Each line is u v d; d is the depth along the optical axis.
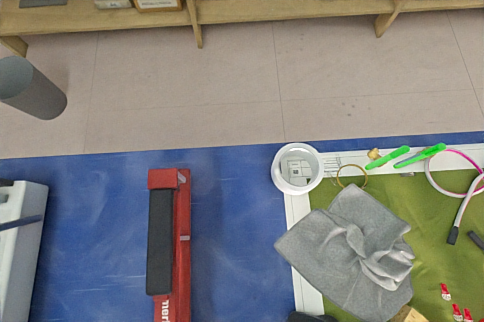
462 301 0.457
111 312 0.464
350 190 0.503
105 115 1.575
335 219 0.484
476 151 0.537
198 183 0.529
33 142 1.533
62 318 0.463
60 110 1.561
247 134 1.521
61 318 0.463
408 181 0.521
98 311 0.465
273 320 0.456
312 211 0.496
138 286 0.476
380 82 1.603
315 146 0.547
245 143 1.505
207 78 1.636
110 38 1.740
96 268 0.486
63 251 0.496
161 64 1.673
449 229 0.493
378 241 0.484
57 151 1.514
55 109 1.525
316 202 0.512
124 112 1.579
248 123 1.542
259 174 0.532
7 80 1.433
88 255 0.493
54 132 1.549
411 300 0.459
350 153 0.541
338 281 0.469
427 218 0.499
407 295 0.451
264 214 0.509
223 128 1.535
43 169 0.544
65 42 1.738
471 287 0.464
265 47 1.695
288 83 1.614
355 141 0.549
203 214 0.511
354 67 1.638
